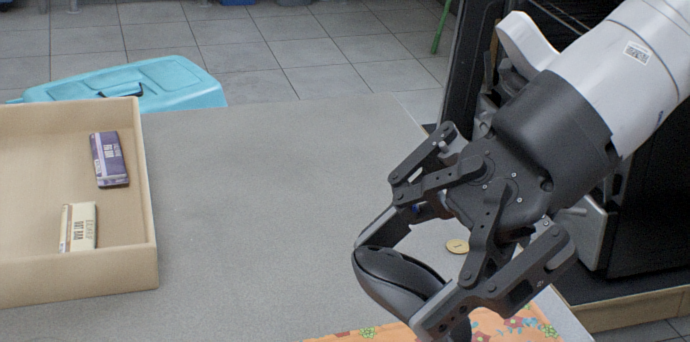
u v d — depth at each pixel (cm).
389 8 450.6
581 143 48.9
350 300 82.0
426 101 349.3
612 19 51.5
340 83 360.0
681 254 226.7
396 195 55.0
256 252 88.0
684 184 214.6
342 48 395.7
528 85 51.9
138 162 94.3
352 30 417.7
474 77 277.1
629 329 228.0
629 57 49.3
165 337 75.8
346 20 429.9
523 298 48.0
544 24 259.9
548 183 49.6
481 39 268.6
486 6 261.6
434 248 90.7
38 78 345.7
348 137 112.2
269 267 85.9
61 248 82.7
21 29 391.8
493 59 363.3
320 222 93.8
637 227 216.2
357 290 83.5
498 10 264.0
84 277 78.7
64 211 88.4
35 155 101.3
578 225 222.4
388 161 107.0
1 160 99.7
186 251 87.4
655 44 49.3
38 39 382.4
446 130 56.4
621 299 220.8
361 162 106.4
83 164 100.1
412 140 112.5
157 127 111.3
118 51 375.9
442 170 53.7
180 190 97.9
